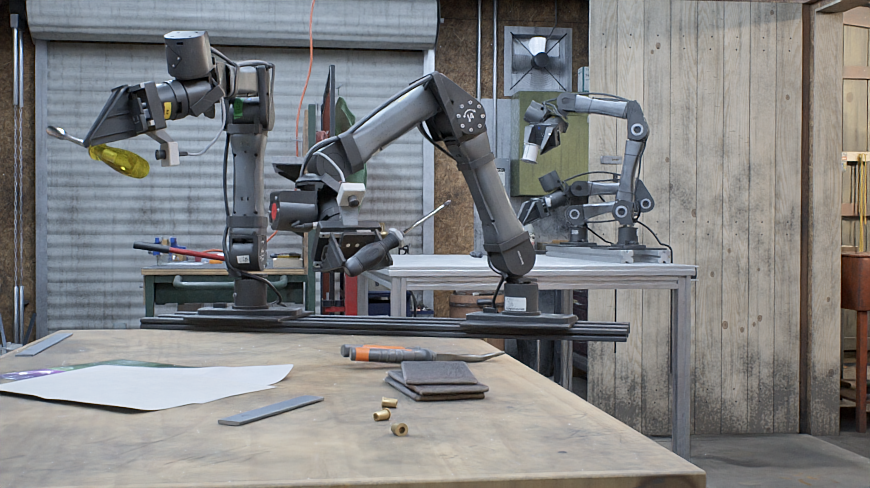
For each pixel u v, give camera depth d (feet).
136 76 21.996
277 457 2.750
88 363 4.630
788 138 16.046
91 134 4.972
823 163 16.059
